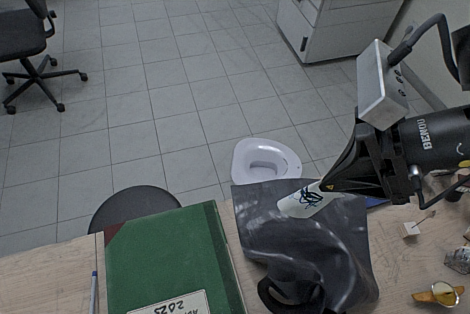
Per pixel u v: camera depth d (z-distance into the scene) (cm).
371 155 26.7
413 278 53.1
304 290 46.9
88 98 202.2
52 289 50.7
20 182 164.8
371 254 55.4
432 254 55.6
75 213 155.4
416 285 52.5
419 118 26.2
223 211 59.5
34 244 145.8
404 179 26.4
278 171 164.3
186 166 173.3
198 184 166.8
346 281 47.2
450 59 24.7
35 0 145.9
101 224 94.5
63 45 233.9
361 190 33.1
